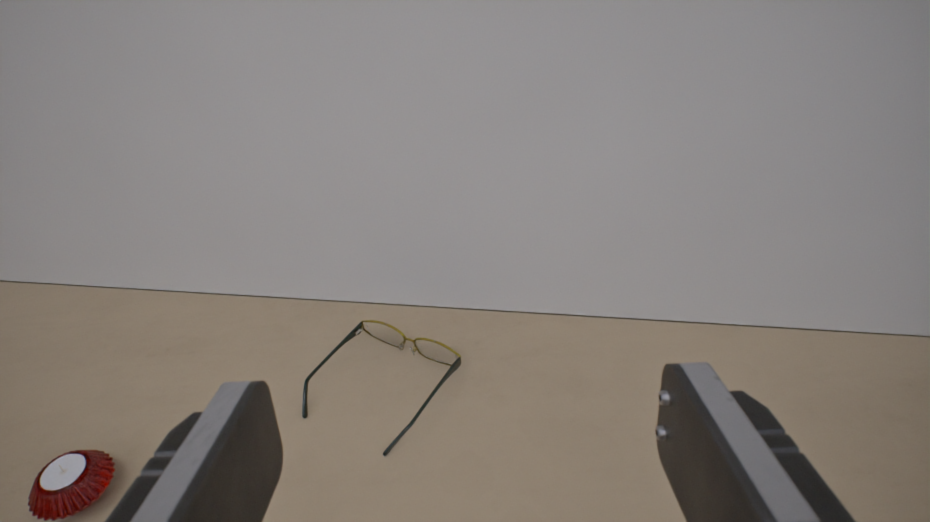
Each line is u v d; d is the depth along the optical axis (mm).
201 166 671
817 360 631
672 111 544
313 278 749
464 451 565
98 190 718
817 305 649
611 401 603
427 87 569
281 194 676
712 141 555
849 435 553
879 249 595
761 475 75
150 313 770
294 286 764
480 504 519
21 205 755
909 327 647
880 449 538
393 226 678
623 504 510
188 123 638
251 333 725
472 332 701
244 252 741
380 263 715
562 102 556
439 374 649
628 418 584
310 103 600
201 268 771
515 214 641
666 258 644
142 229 746
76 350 719
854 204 570
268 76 589
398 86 573
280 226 706
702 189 587
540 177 608
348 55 562
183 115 633
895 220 573
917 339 647
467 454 562
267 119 619
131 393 655
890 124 520
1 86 649
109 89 629
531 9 510
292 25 554
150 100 629
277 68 582
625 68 528
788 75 509
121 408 637
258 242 727
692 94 532
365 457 566
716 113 539
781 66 505
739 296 658
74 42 602
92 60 611
